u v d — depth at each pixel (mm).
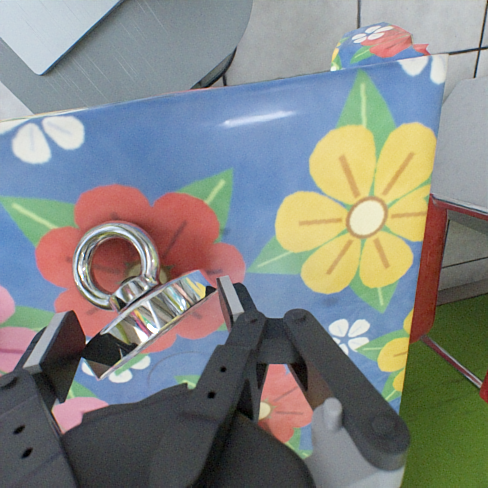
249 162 164
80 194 156
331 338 100
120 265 177
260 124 156
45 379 106
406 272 220
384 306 231
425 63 158
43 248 165
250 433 73
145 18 476
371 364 260
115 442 74
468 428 779
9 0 432
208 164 161
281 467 66
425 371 948
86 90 505
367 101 161
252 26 750
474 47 867
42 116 145
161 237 174
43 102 501
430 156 182
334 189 180
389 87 159
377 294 224
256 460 67
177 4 476
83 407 223
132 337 119
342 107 160
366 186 183
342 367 88
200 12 485
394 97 162
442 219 567
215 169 162
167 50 500
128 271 180
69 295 180
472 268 1262
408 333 251
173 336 208
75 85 499
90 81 500
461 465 708
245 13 496
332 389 82
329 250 199
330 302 220
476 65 891
